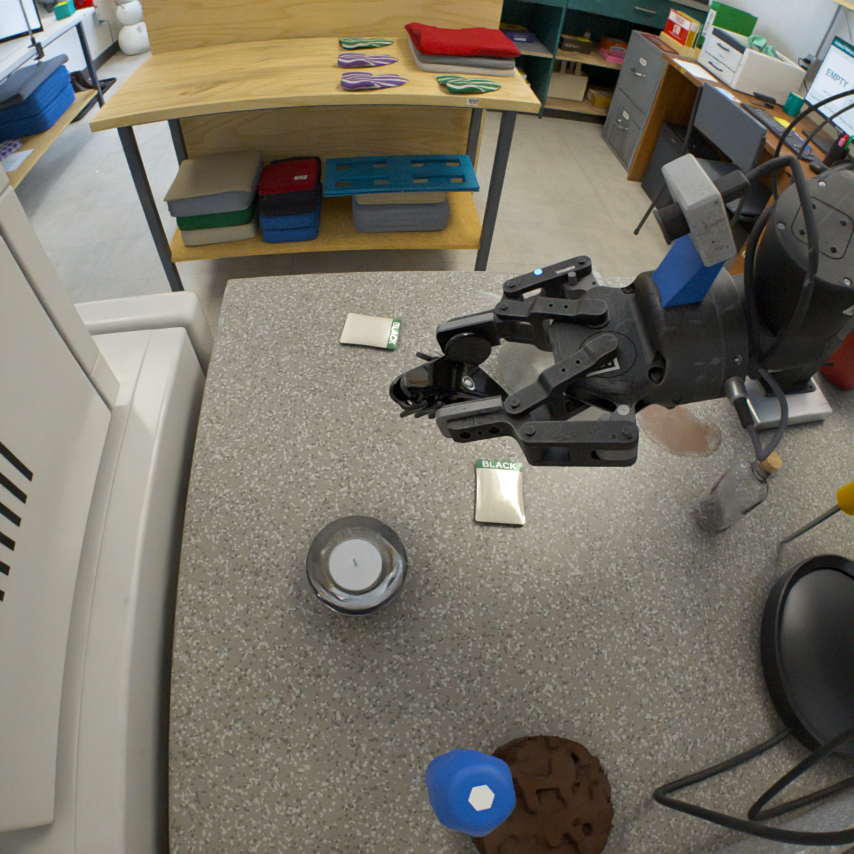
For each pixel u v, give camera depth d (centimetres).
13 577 24.7
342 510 39.8
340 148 172.8
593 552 39.4
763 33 191.2
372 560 35.6
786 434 47.8
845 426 49.4
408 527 39.5
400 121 166.1
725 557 39.8
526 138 266.2
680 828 28.2
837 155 135.3
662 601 37.5
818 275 16.3
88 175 226.3
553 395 25.3
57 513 30.4
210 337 56.4
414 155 164.6
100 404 37.6
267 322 49.8
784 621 35.3
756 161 143.5
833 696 31.7
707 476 44.1
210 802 27.6
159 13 118.5
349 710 32.0
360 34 137.0
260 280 53.1
